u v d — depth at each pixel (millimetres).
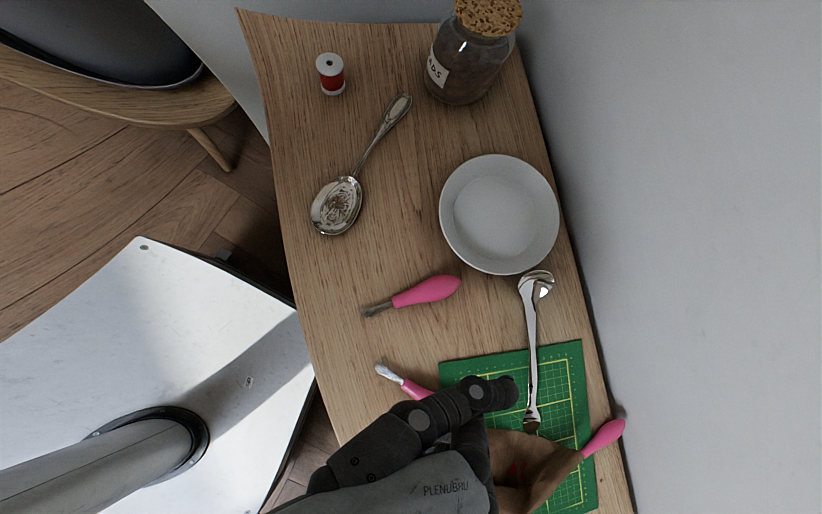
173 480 600
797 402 260
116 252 771
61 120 757
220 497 629
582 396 468
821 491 248
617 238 419
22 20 539
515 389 239
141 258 591
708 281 320
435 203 399
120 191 779
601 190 420
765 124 227
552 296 459
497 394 229
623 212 398
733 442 332
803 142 206
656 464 458
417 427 181
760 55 210
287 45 321
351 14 387
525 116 451
